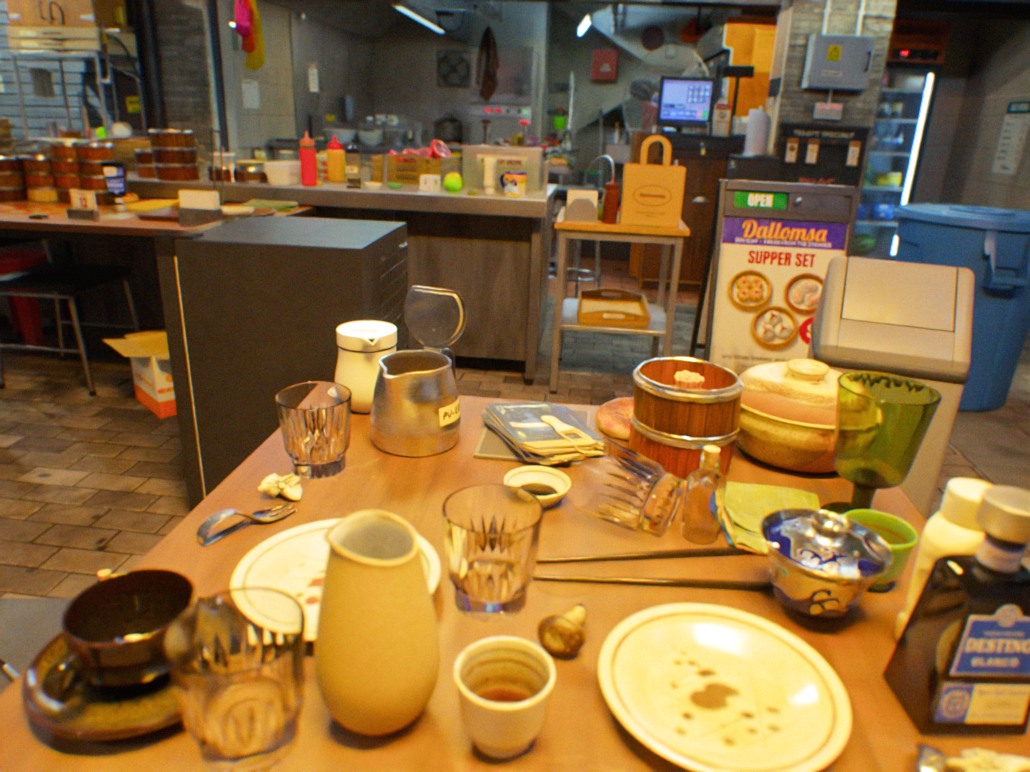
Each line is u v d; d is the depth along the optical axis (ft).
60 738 1.578
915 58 18.426
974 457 9.172
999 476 8.677
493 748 1.549
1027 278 9.587
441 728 1.657
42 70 15.768
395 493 2.683
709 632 1.955
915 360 5.805
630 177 9.636
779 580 2.066
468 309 10.899
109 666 1.568
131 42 15.528
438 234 10.558
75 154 9.325
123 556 6.427
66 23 14.508
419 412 2.903
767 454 2.956
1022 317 10.202
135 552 6.499
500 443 3.098
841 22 14.320
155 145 9.989
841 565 1.957
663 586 2.203
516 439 2.950
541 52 28.036
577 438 3.034
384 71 28.869
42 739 1.573
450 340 3.101
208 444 6.731
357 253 5.988
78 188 9.459
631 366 12.081
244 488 2.670
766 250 9.897
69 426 8.975
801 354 10.001
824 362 6.030
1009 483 8.508
